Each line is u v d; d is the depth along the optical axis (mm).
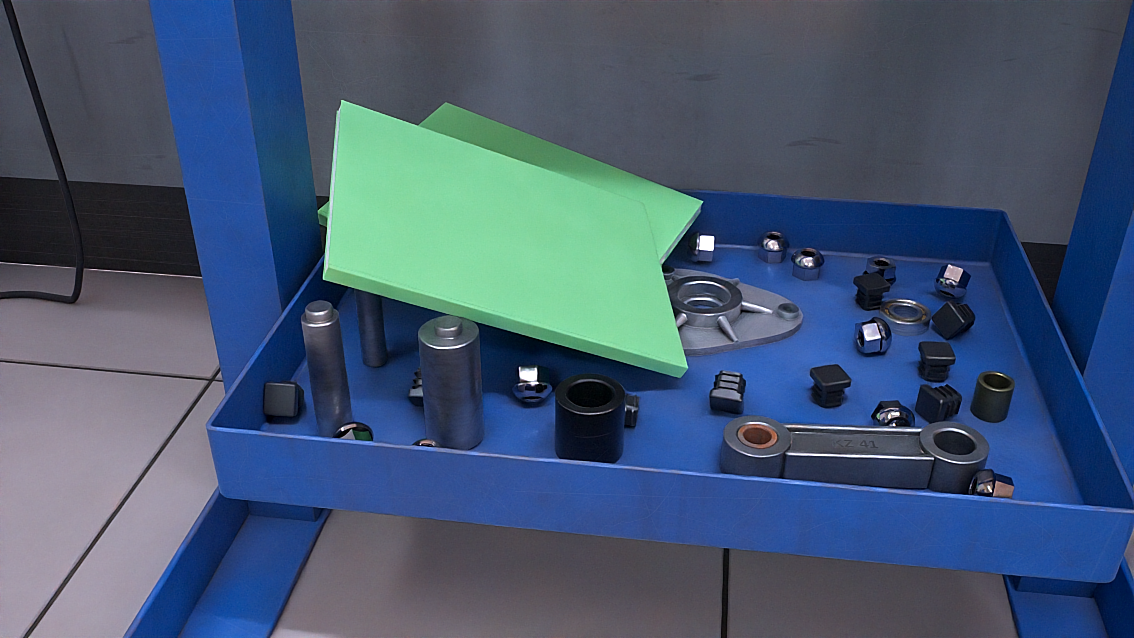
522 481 563
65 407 909
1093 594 721
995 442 640
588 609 719
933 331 745
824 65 898
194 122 626
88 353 979
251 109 619
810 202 821
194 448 863
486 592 732
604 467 550
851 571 749
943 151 922
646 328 680
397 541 774
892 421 657
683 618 712
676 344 682
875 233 827
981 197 939
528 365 708
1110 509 521
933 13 864
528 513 574
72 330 1012
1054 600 717
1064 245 951
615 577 744
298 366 702
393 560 757
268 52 636
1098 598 710
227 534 753
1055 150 908
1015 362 712
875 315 763
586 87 938
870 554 556
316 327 591
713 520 558
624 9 898
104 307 1048
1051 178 921
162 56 607
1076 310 651
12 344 992
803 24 883
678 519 561
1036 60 871
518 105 955
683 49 908
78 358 972
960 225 814
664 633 701
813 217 827
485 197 702
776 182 959
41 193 1073
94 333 1008
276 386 646
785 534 557
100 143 1034
